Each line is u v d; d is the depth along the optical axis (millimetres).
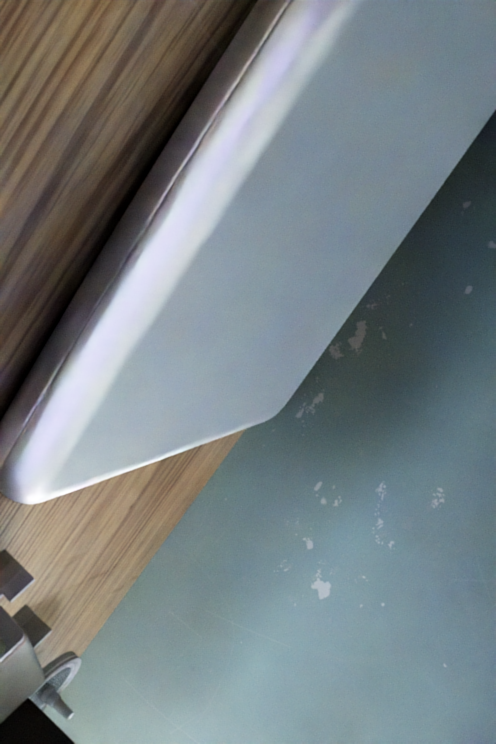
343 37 199
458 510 641
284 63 196
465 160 624
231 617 702
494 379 627
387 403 652
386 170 272
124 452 259
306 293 288
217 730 712
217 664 708
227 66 200
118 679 738
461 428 637
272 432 681
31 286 211
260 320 273
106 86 184
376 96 232
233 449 692
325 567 675
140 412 249
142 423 255
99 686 745
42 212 196
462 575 642
